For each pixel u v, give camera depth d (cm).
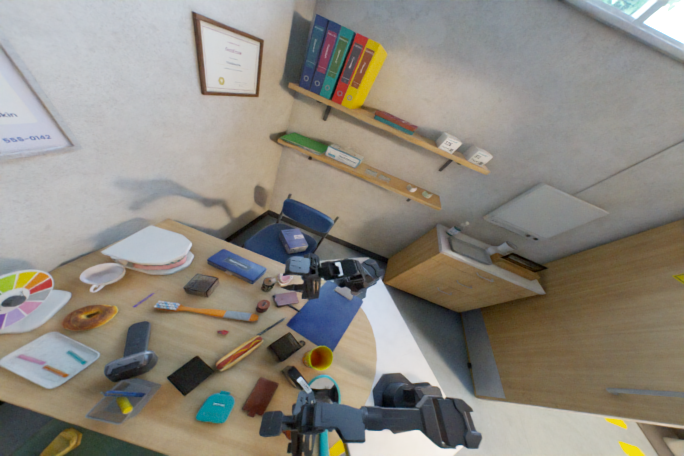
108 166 61.5
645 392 87.4
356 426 42.8
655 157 98.7
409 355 93.3
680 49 74.2
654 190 109.9
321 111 125.6
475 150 104.7
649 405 87.8
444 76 98.3
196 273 81.2
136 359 52.3
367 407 46.3
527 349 138.2
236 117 93.7
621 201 118.2
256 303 80.4
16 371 48.2
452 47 90.4
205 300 74.9
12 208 49.4
